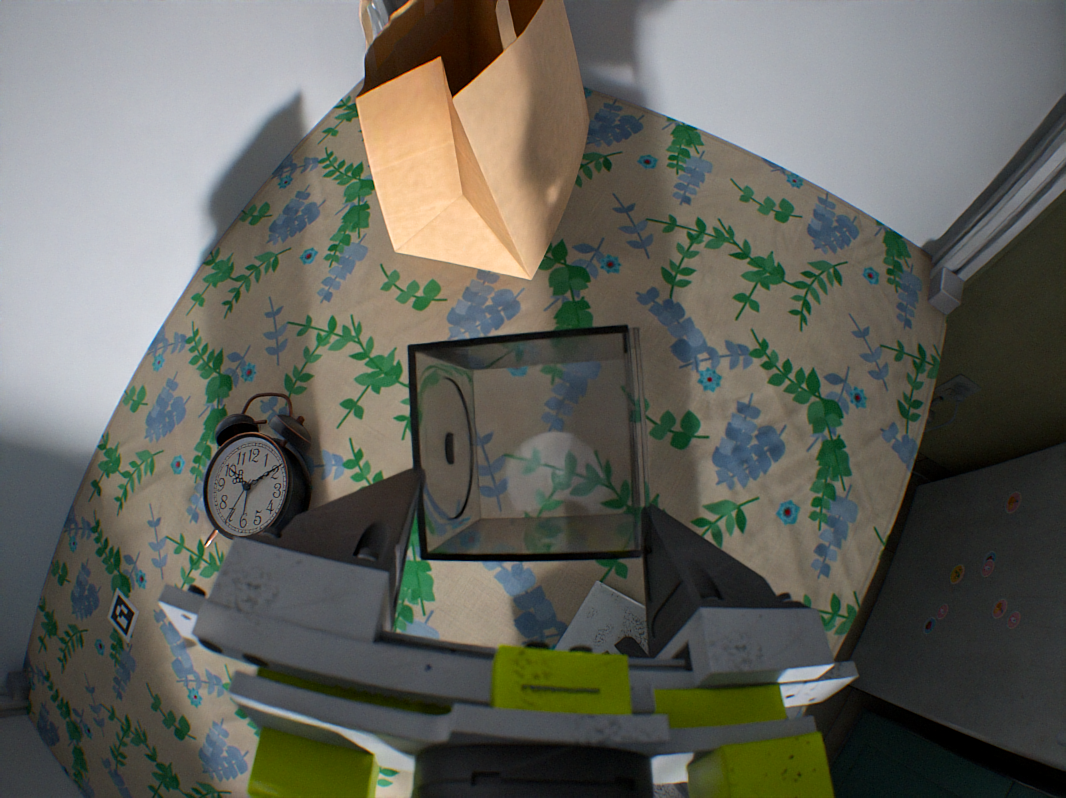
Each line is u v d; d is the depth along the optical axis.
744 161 0.583
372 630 0.106
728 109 0.544
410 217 0.526
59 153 0.336
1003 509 0.760
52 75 0.276
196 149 0.511
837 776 0.903
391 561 0.126
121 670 0.466
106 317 0.502
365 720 0.088
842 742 1.050
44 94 0.280
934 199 0.452
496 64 0.339
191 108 0.467
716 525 0.468
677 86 0.555
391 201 0.489
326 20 0.560
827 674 0.123
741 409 0.497
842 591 0.434
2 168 0.277
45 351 0.427
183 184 0.522
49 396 0.454
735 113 0.543
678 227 0.562
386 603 0.122
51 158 0.330
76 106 0.325
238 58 0.482
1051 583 0.524
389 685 0.095
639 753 0.092
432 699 0.097
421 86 0.381
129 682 0.461
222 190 0.587
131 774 0.420
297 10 0.508
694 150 0.593
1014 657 0.529
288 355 0.562
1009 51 0.238
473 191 0.483
